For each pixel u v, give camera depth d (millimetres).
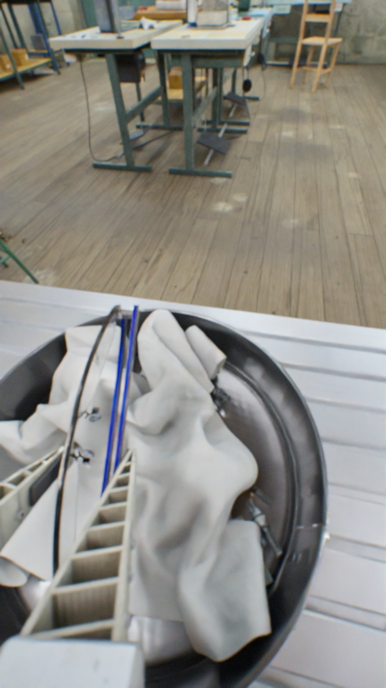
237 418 267
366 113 3140
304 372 301
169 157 2493
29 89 4260
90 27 5519
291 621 139
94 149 2656
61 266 1565
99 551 74
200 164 2382
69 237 1742
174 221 1829
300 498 213
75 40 1734
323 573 200
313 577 149
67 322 354
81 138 2854
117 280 1480
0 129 3096
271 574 197
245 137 2759
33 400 266
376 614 195
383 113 3125
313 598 201
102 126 3077
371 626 191
